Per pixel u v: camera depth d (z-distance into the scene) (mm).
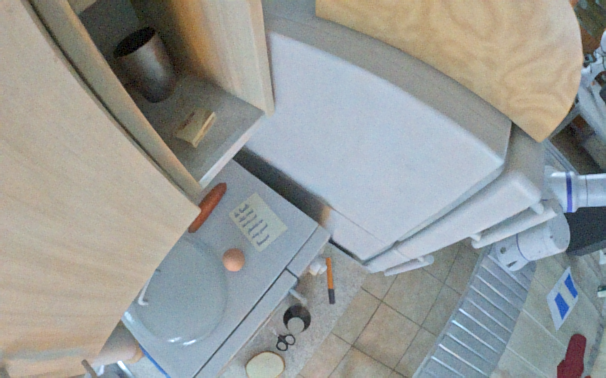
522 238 702
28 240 97
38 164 89
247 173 547
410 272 1536
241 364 615
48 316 127
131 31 306
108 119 123
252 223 505
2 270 78
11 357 83
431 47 206
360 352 1352
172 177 238
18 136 70
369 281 1520
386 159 302
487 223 258
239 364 615
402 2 184
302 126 364
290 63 266
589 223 680
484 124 198
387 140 274
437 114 202
